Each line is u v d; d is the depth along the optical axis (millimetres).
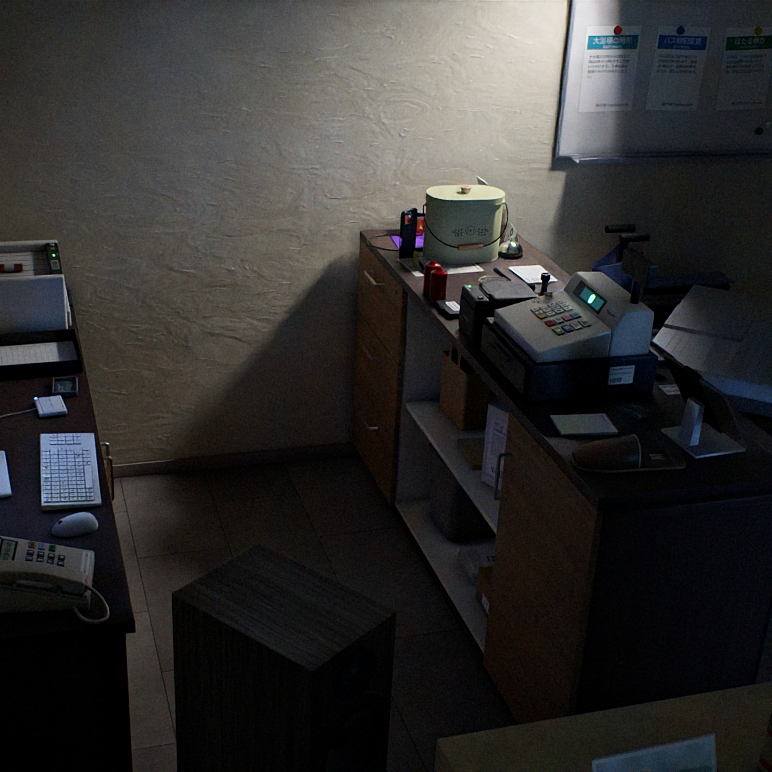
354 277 4349
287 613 1798
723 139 4542
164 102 3889
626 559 2729
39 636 2362
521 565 3084
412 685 3432
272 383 4433
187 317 4225
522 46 4165
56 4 3671
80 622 2399
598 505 2638
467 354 3332
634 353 3096
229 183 4066
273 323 4332
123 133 3893
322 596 1842
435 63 4100
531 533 3004
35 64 3726
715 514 2751
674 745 1312
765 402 3540
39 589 2410
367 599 1841
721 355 3686
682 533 2746
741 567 2847
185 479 4419
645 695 2935
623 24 4227
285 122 4034
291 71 3967
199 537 4071
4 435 3087
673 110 4427
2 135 3786
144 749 3142
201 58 3865
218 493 4340
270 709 1766
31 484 2873
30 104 3771
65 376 3423
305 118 4048
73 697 2447
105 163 3916
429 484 4184
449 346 3854
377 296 4118
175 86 3878
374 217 4273
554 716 2961
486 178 4336
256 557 1929
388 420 4114
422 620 3714
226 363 4344
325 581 1879
